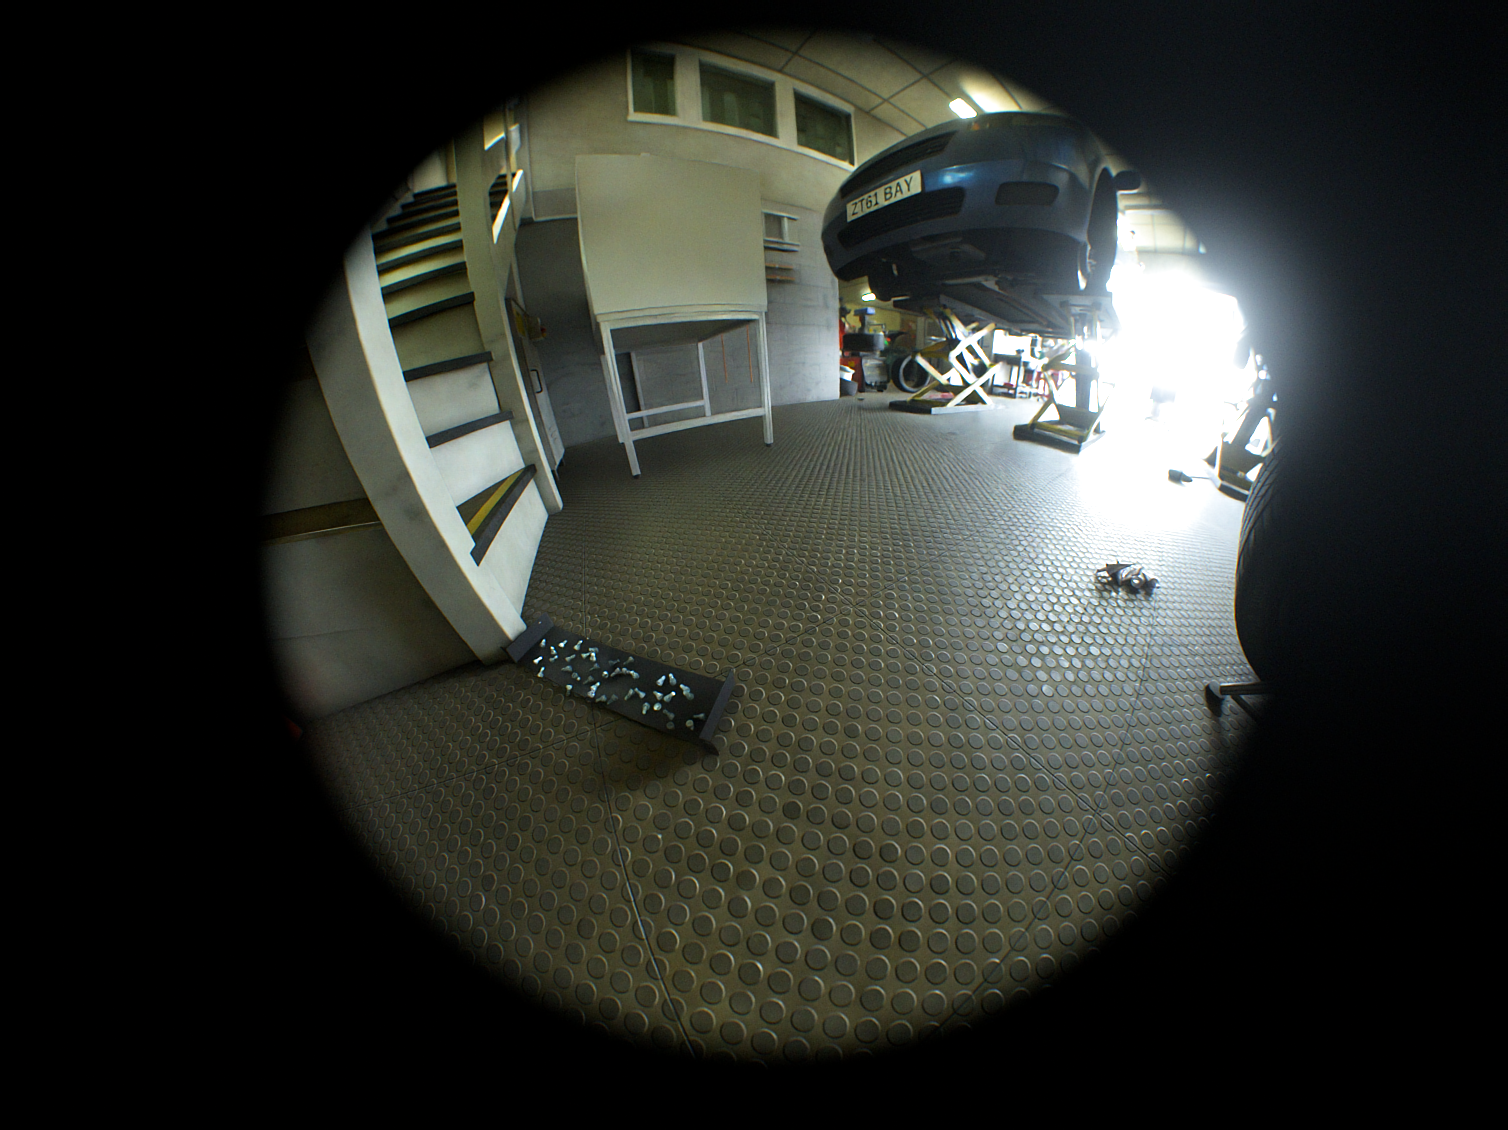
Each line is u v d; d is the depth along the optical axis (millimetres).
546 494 1052
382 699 354
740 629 549
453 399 685
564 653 500
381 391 225
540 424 1332
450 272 632
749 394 3083
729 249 1045
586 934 164
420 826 204
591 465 1703
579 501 1183
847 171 2220
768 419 1577
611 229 798
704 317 1167
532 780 302
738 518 928
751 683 451
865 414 2519
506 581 575
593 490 1285
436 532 337
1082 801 226
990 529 787
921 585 614
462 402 713
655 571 718
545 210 1382
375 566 307
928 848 237
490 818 245
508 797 275
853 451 1494
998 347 5021
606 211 751
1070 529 758
